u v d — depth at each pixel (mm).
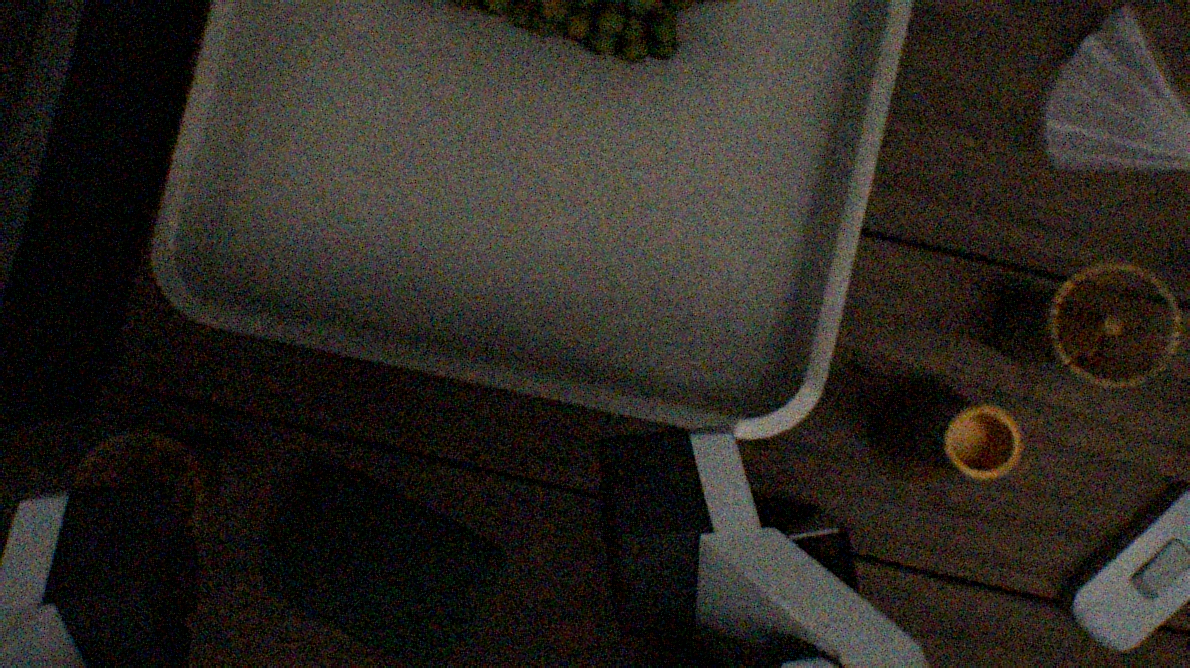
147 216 735
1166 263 624
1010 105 627
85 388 710
